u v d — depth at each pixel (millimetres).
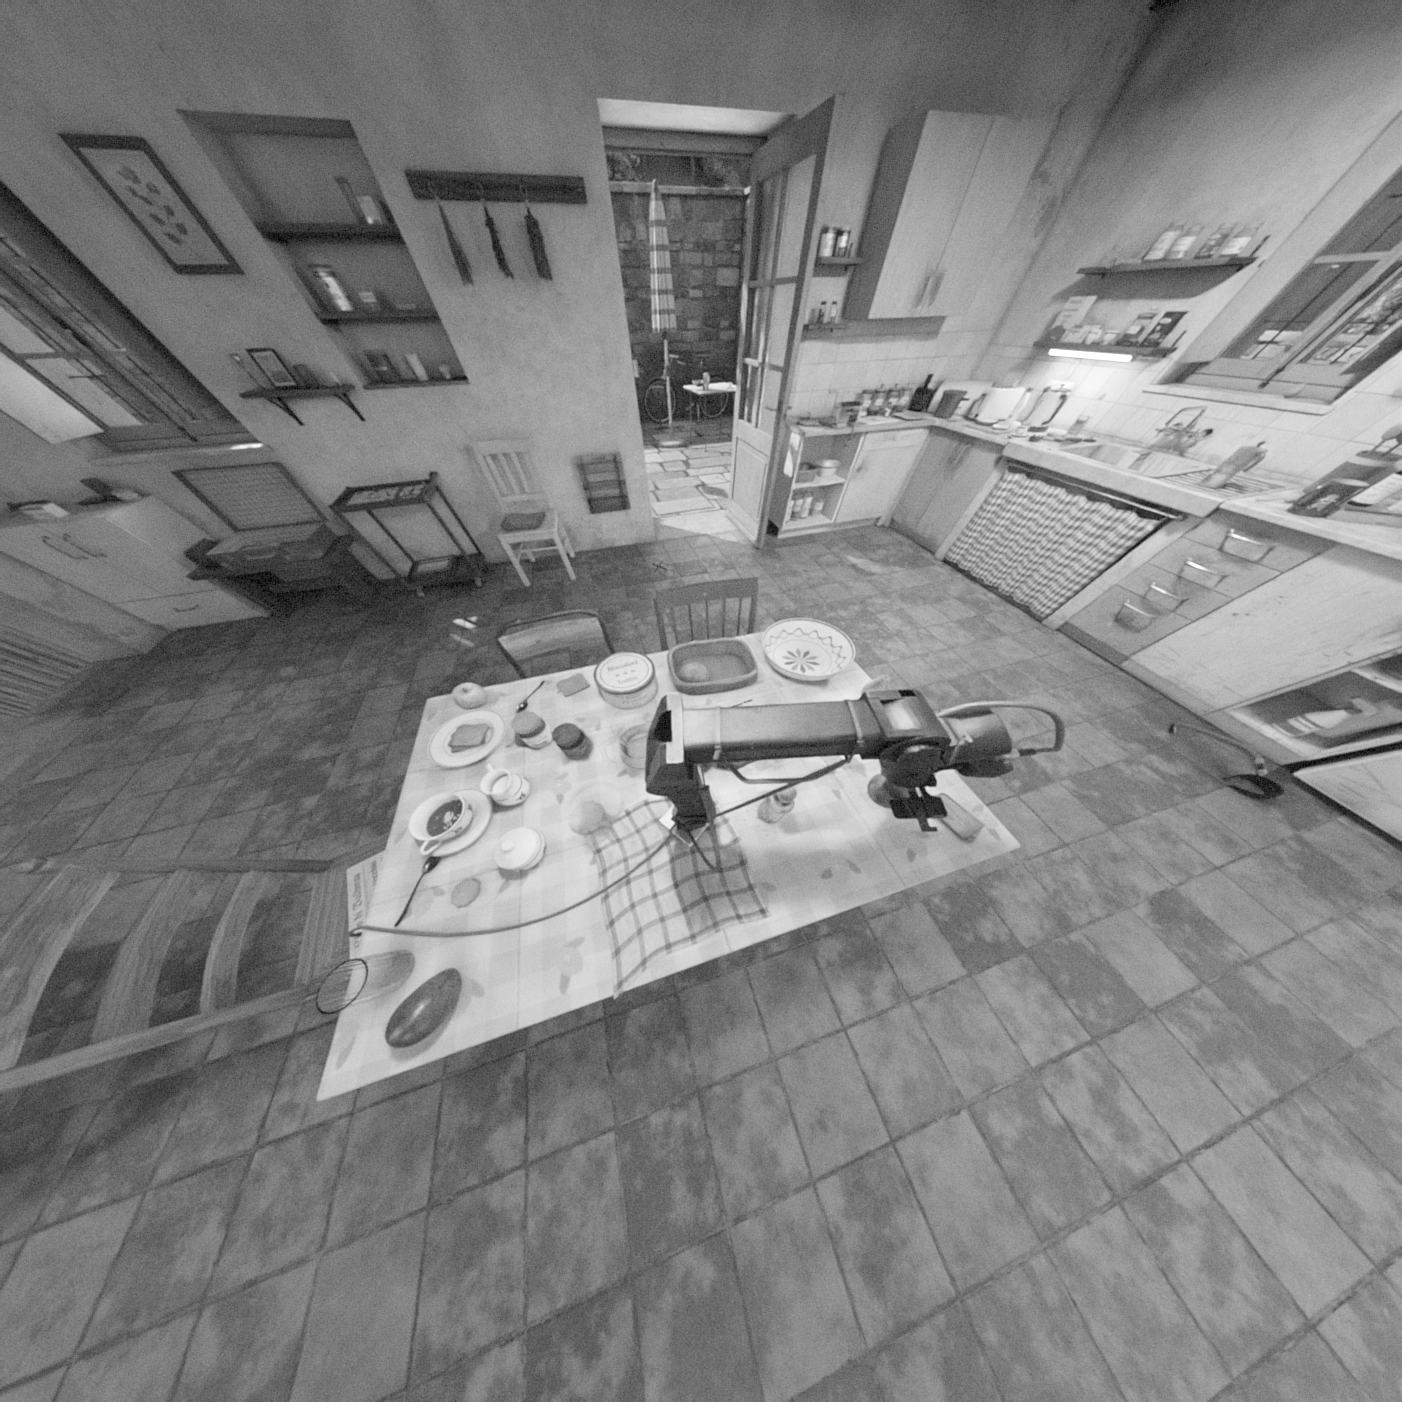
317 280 1640
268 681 1967
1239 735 1602
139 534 1844
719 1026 997
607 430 2284
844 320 2140
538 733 757
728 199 4510
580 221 1580
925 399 2548
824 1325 703
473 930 562
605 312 1837
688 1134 868
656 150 1669
